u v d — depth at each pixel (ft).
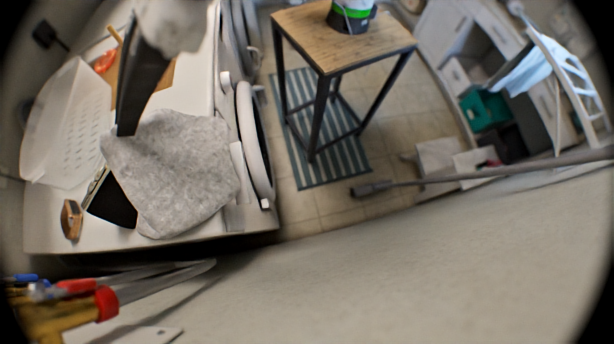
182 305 0.701
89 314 0.259
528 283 0.227
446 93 4.958
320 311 0.508
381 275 0.677
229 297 0.786
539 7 1.848
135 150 0.606
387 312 0.399
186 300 0.776
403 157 4.296
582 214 0.263
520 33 2.201
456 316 0.272
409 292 0.462
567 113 1.661
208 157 0.933
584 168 0.562
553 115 1.927
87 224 0.818
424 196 3.755
